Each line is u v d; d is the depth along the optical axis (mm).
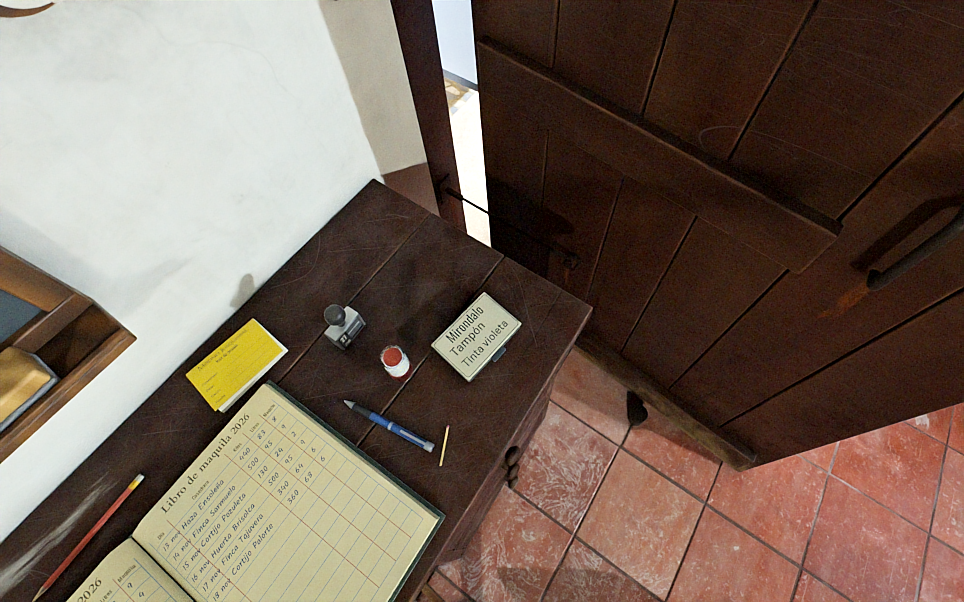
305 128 715
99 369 513
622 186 825
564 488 1338
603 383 1484
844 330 721
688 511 1311
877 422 816
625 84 670
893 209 546
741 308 842
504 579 1233
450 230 849
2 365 472
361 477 637
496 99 886
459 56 1009
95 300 570
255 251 749
